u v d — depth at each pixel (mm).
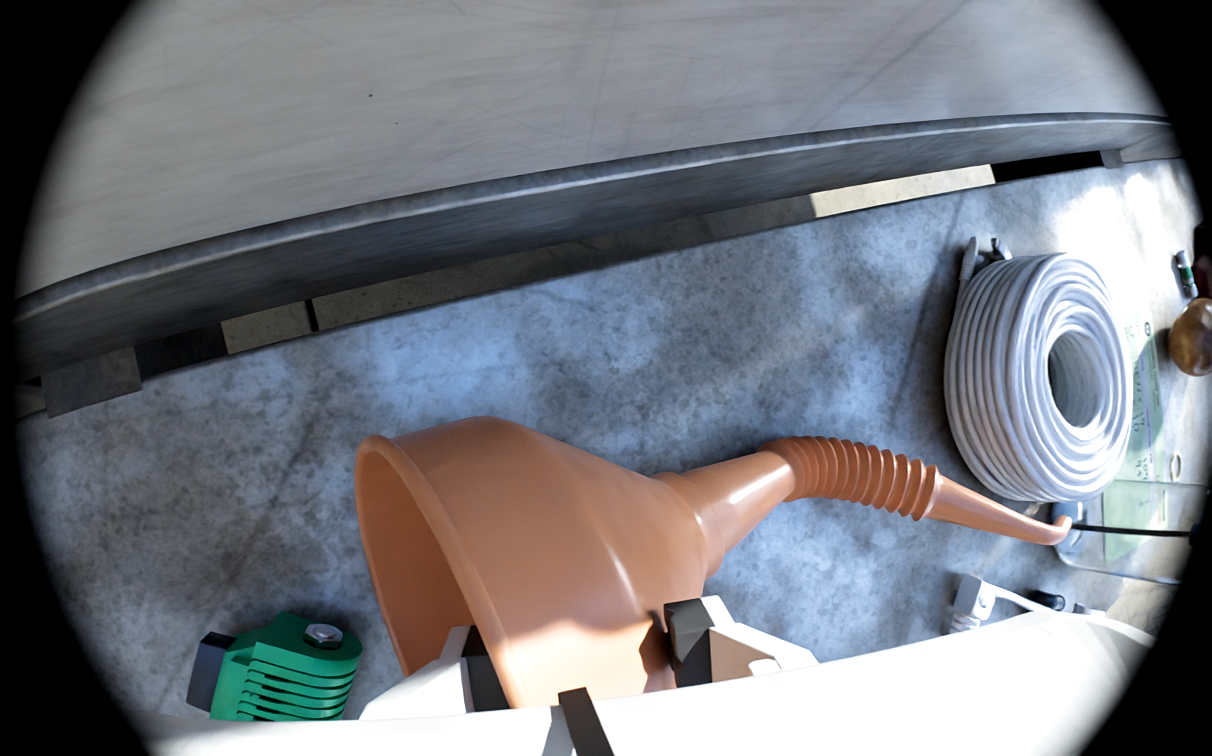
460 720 83
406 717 94
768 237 310
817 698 80
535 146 160
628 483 179
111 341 192
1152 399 431
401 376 243
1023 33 159
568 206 214
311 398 231
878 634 311
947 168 352
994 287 316
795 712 78
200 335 286
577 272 274
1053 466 294
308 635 202
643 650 127
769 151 220
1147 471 420
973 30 151
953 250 357
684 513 200
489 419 171
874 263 333
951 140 274
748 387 297
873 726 72
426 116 125
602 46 117
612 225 263
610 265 280
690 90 151
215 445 217
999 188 380
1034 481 295
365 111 114
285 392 228
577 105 142
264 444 223
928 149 282
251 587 216
